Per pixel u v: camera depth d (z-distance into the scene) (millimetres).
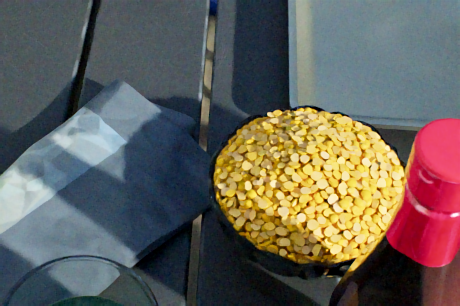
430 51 695
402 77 674
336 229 504
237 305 536
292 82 631
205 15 710
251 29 702
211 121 635
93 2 724
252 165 529
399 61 685
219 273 551
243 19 709
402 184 541
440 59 690
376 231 510
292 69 639
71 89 650
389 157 545
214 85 659
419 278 403
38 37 683
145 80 658
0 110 631
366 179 517
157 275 547
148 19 703
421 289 406
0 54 669
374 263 417
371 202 516
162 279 546
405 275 407
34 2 711
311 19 710
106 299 470
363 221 509
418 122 612
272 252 504
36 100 639
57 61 667
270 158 529
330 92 659
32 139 615
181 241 565
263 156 529
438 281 403
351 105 651
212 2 1136
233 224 521
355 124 566
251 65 675
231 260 558
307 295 544
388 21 716
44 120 627
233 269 553
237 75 667
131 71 664
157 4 716
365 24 712
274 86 661
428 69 681
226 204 519
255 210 512
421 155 358
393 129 639
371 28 709
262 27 704
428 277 401
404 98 659
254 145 541
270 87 660
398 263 405
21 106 635
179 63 672
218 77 664
